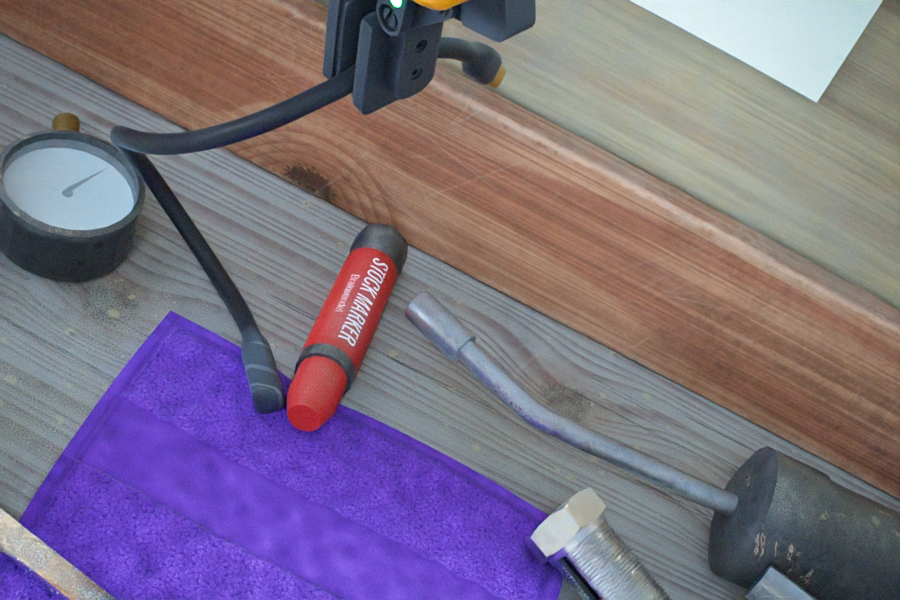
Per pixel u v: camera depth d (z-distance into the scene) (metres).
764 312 0.587
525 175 0.582
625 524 0.551
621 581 0.488
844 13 0.511
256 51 0.585
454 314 0.604
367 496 0.504
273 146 0.614
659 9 0.535
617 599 0.488
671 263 0.587
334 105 0.590
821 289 0.571
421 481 0.520
